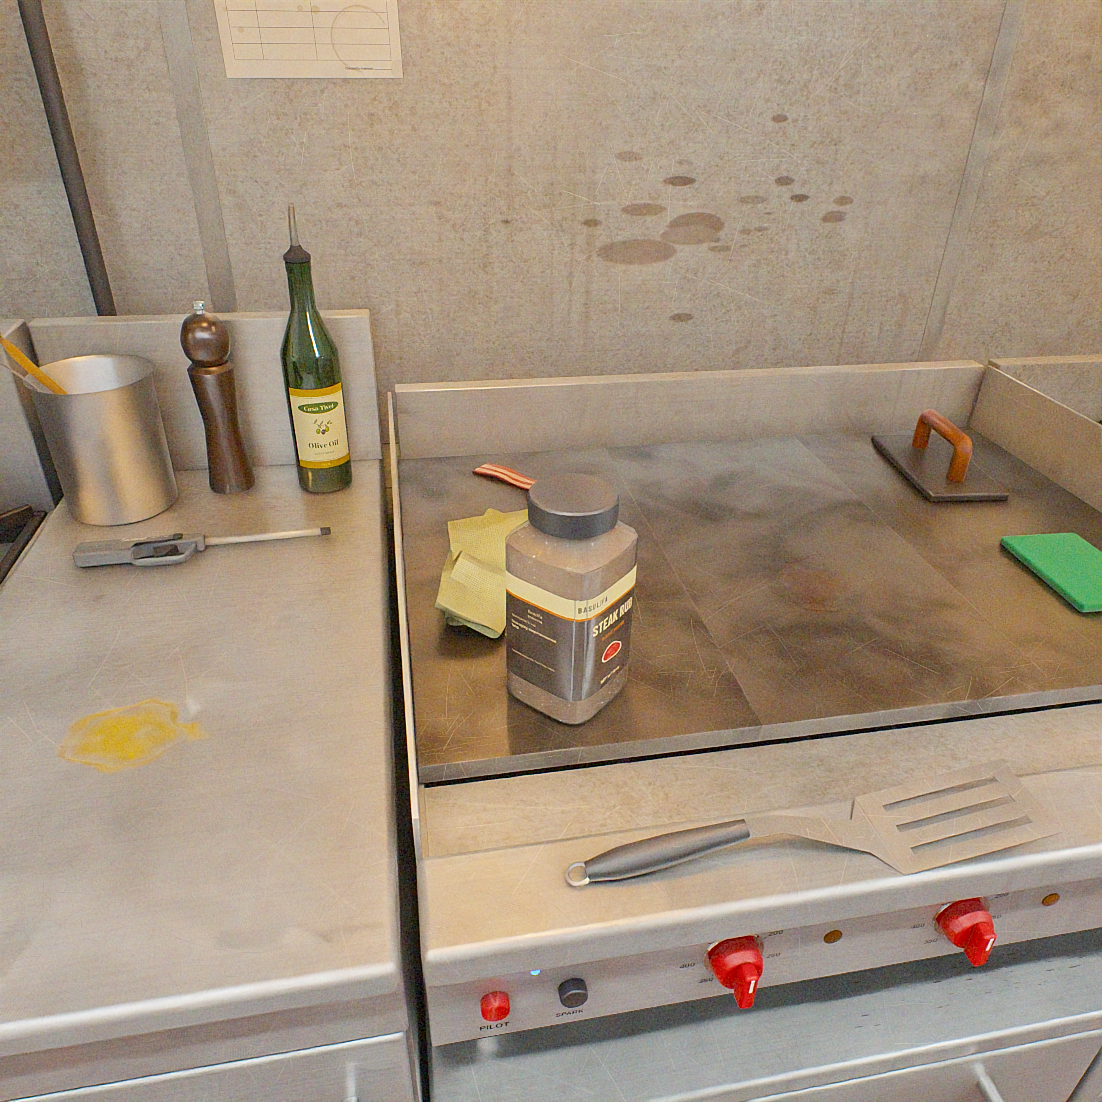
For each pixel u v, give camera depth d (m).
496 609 0.840
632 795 0.704
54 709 0.741
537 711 0.753
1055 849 0.639
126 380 1.047
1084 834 0.652
